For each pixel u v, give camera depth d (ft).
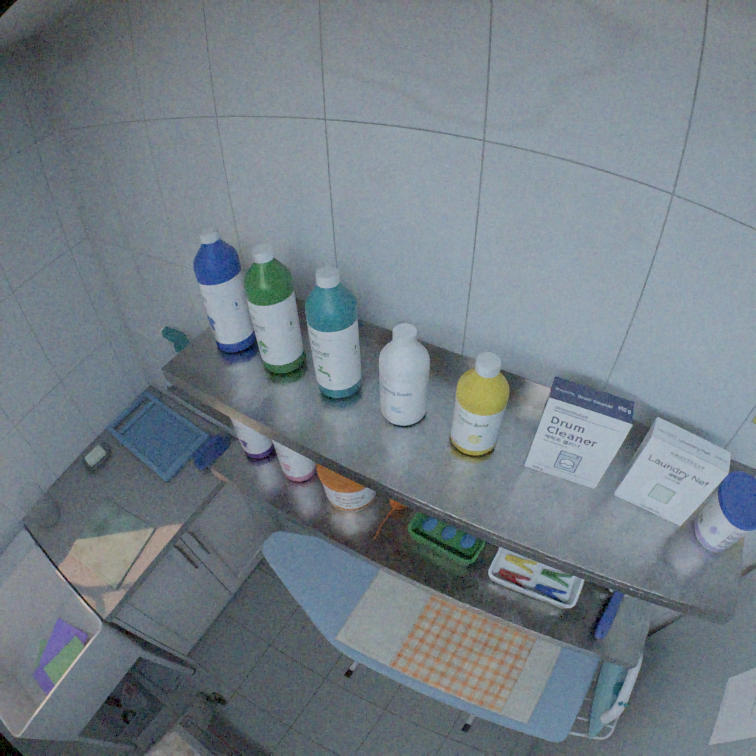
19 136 2.885
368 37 1.657
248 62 1.994
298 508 3.372
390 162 2.074
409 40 1.595
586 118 1.491
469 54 1.533
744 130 1.149
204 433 5.211
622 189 1.607
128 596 3.840
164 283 3.894
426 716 5.248
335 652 5.981
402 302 2.641
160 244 3.520
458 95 1.687
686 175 1.412
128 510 4.491
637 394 2.202
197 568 4.859
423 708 5.341
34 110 2.891
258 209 2.706
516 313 2.296
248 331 2.841
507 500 2.141
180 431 5.260
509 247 2.073
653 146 1.417
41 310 3.941
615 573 1.826
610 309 1.995
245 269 3.159
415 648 3.472
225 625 6.187
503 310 2.326
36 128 3.017
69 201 3.779
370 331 2.904
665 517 1.989
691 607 1.658
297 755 4.756
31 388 4.081
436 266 2.358
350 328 2.295
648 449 1.831
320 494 3.461
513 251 2.076
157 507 4.549
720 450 1.695
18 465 4.095
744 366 1.743
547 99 1.519
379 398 2.610
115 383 5.282
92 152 3.177
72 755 4.011
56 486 4.622
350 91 1.895
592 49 1.282
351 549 3.141
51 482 4.626
